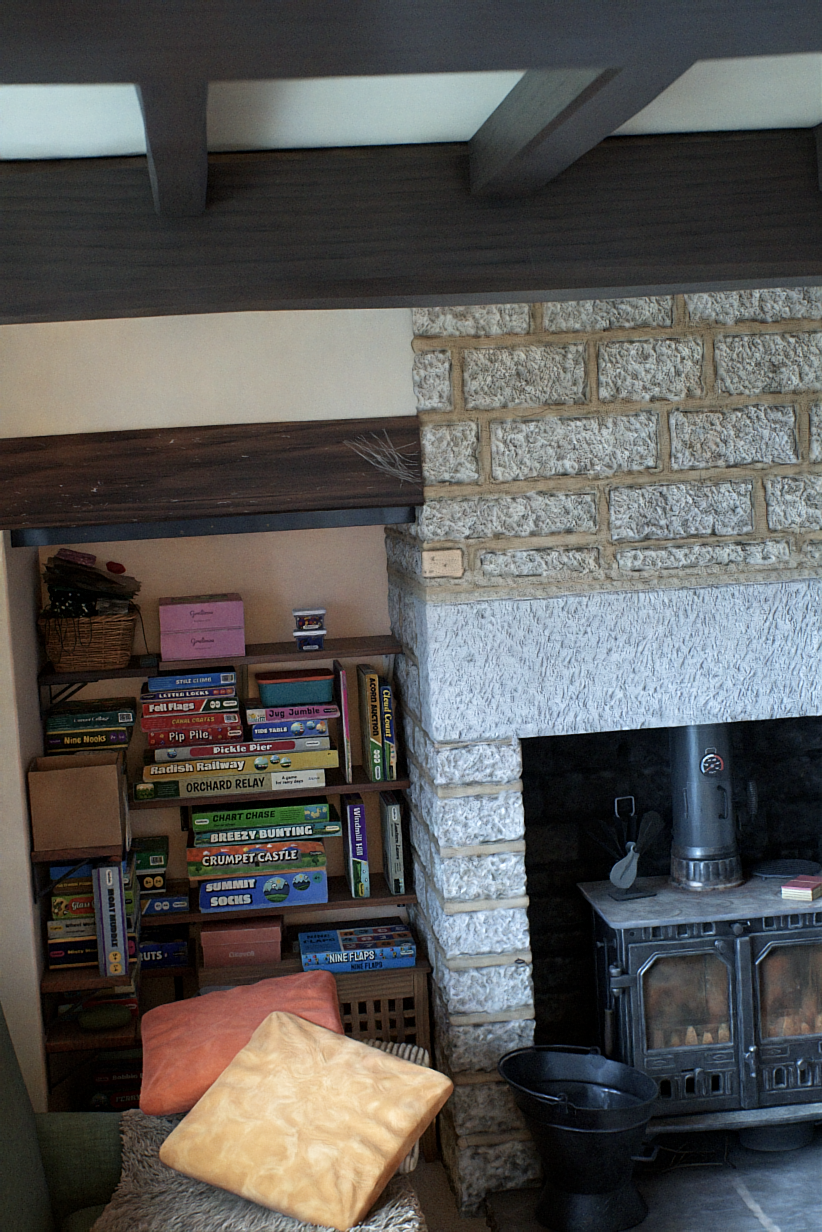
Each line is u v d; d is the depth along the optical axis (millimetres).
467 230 2645
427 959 4807
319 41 960
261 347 4180
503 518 4265
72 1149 3602
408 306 2819
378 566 5125
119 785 4322
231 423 4186
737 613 4348
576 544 4288
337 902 4883
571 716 4318
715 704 4357
